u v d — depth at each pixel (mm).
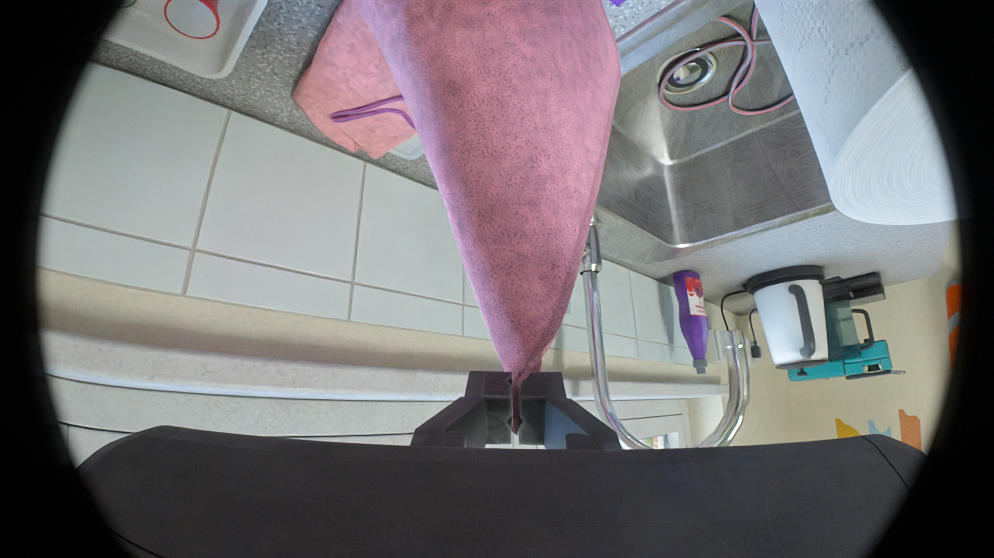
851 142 73
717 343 1040
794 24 84
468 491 75
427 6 151
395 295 455
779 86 576
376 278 444
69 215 261
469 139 144
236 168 366
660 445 1131
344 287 416
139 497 68
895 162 78
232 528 65
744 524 65
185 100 343
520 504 72
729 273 914
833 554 56
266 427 422
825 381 1601
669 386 813
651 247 748
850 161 79
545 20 158
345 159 452
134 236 296
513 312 141
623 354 762
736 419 423
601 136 176
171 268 310
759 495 71
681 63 537
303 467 80
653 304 902
